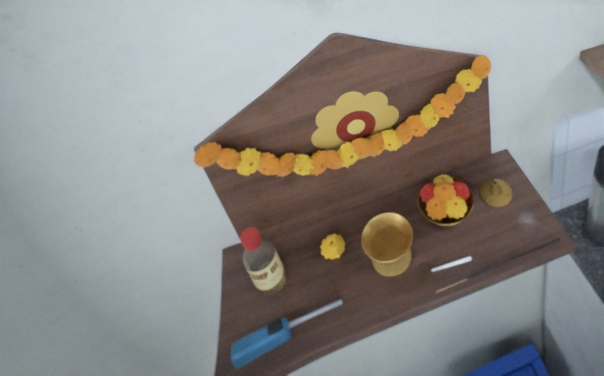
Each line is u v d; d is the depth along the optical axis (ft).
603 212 3.112
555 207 3.575
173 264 2.728
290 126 2.455
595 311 3.302
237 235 2.771
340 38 2.291
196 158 2.238
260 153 2.423
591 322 3.422
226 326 2.387
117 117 2.180
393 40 2.441
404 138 2.578
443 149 2.891
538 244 2.511
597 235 3.261
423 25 2.453
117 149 2.259
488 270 2.421
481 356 4.471
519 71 2.823
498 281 2.418
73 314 2.659
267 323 2.365
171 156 2.370
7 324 2.542
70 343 2.744
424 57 2.506
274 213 2.719
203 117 2.318
